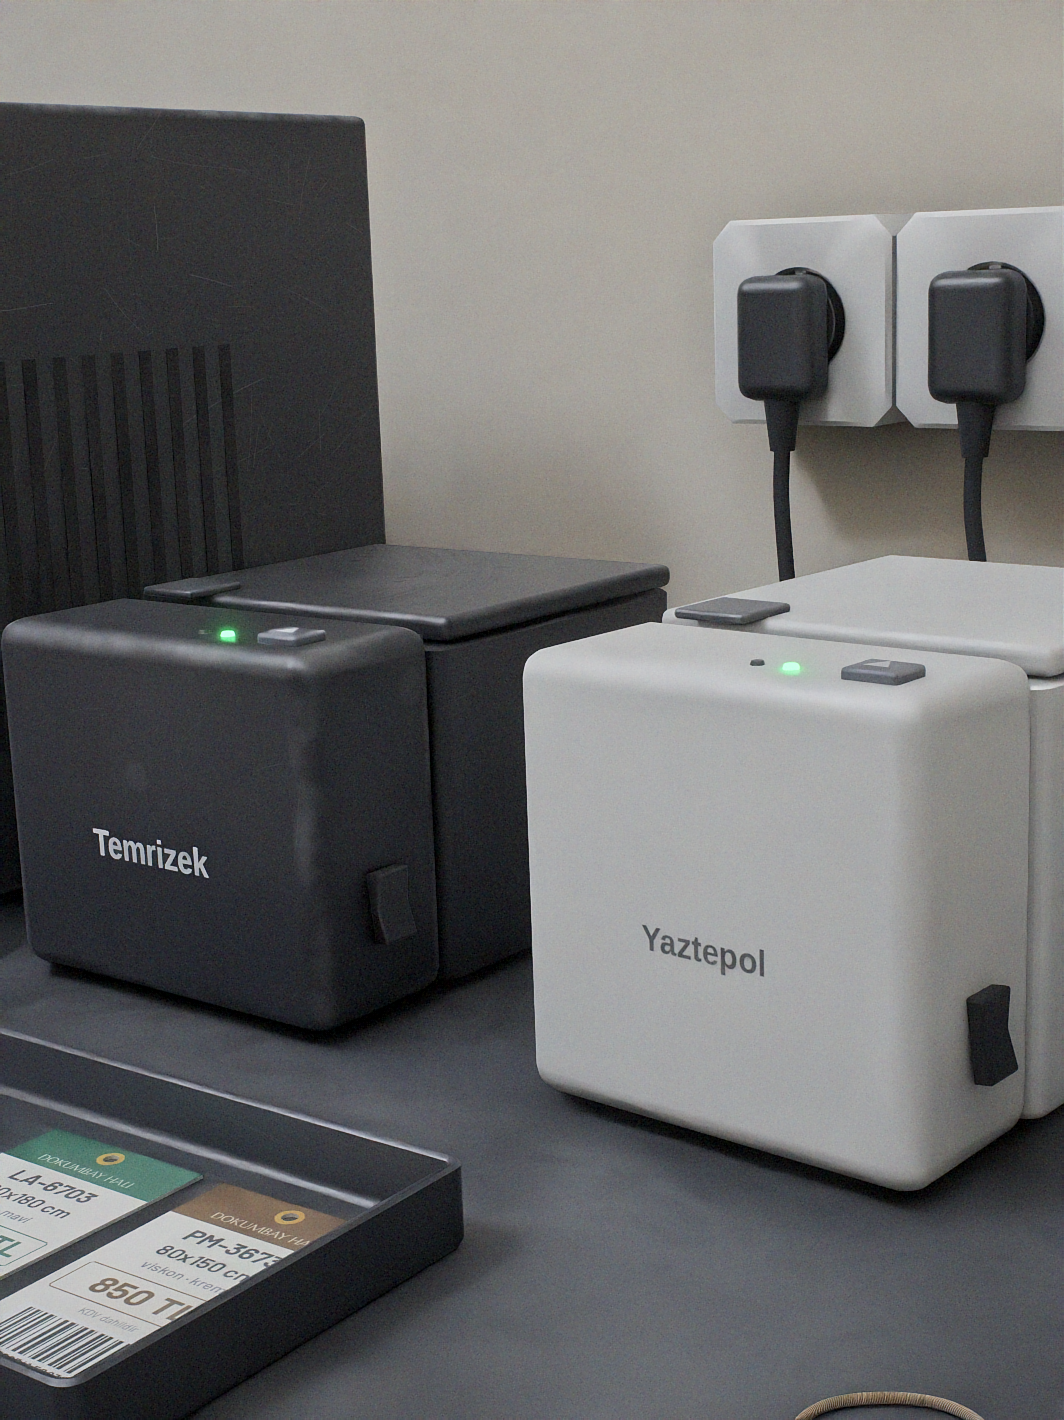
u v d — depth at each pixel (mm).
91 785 674
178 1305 473
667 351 943
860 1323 464
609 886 554
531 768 565
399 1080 610
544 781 562
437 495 1041
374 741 634
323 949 628
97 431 795
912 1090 506
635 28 922
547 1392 441
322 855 622
